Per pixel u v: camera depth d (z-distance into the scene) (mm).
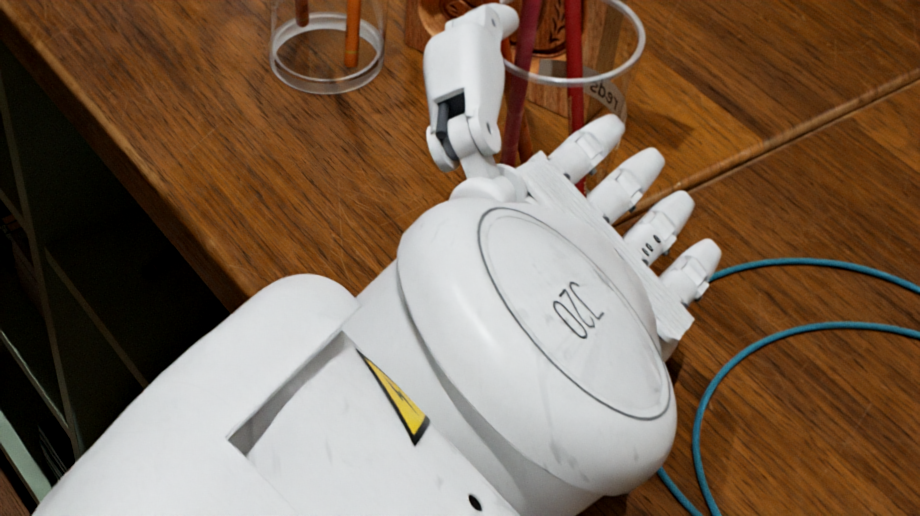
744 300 640
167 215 698
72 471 247
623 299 340
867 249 658
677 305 461
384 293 316
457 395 299
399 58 749
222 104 729
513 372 290
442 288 297
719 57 744
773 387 609
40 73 776
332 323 260
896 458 585
